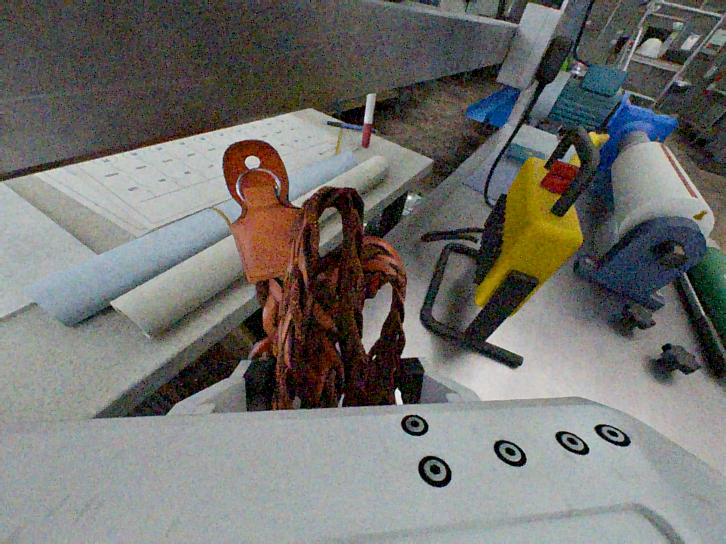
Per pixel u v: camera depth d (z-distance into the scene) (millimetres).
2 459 63
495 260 259
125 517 53
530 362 317
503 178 662
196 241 284
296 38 101
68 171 366
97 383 209
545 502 61
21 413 189
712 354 367
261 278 130
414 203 1716
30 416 189
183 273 242
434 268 398
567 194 207
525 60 370
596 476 68
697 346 386
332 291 148
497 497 62
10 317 230
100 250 292
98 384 209
